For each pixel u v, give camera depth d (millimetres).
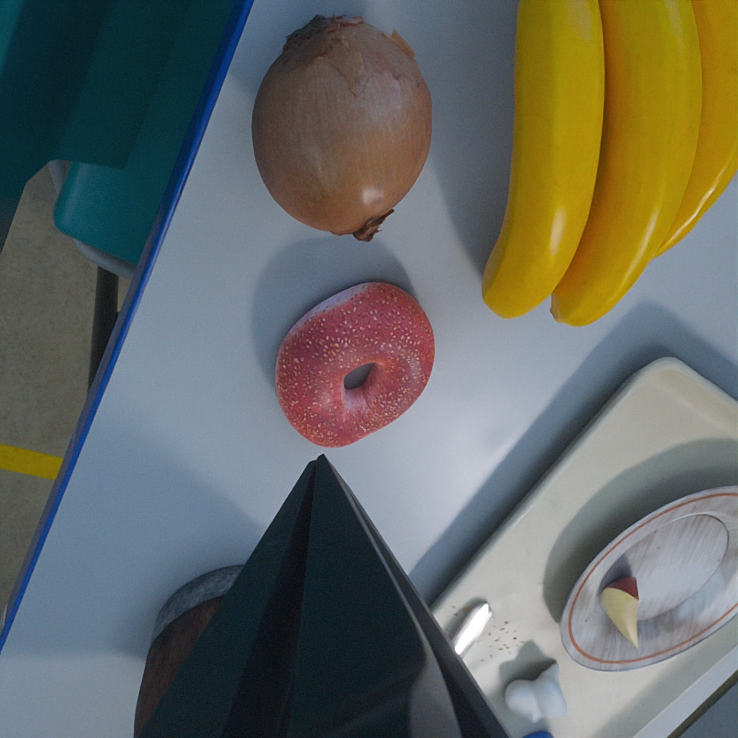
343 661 86
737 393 506
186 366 377
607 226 306
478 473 482
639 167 280
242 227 343
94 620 462
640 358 462
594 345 446
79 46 465
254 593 110
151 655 442
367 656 84
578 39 254
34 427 1254
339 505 114
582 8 254
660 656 641
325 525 112
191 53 561
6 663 462
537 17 256
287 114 257
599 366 457
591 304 339
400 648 82
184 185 325
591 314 346
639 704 715
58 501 404
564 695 678
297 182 266
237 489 433
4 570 1412
